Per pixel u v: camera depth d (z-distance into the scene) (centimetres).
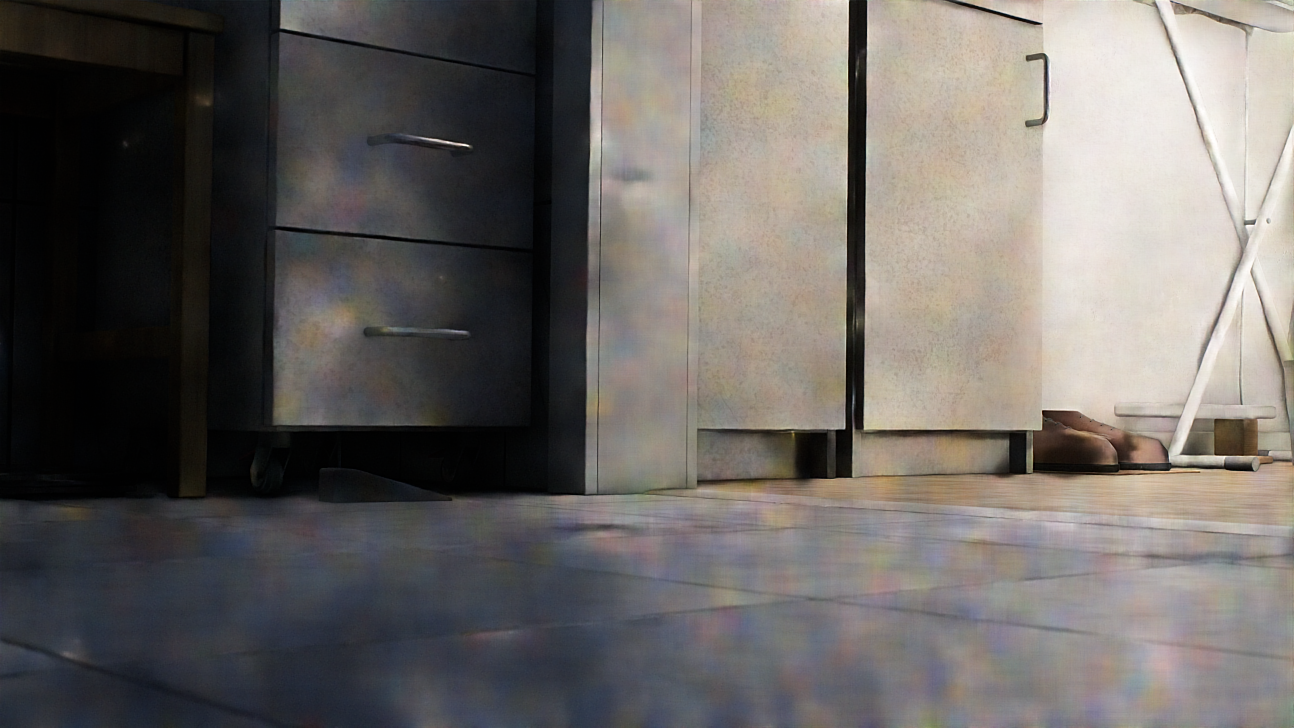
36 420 179.4
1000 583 82.9
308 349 154.2
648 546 103.3
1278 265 355.2
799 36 211.5
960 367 231.8
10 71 173.6
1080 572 89.3
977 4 235.6
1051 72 302.4
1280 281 355.7
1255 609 72.8
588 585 79.7
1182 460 275.8
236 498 152.9
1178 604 74.4
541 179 174.6
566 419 167.6
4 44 142.7
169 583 78.4
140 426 172.2
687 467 174.2
